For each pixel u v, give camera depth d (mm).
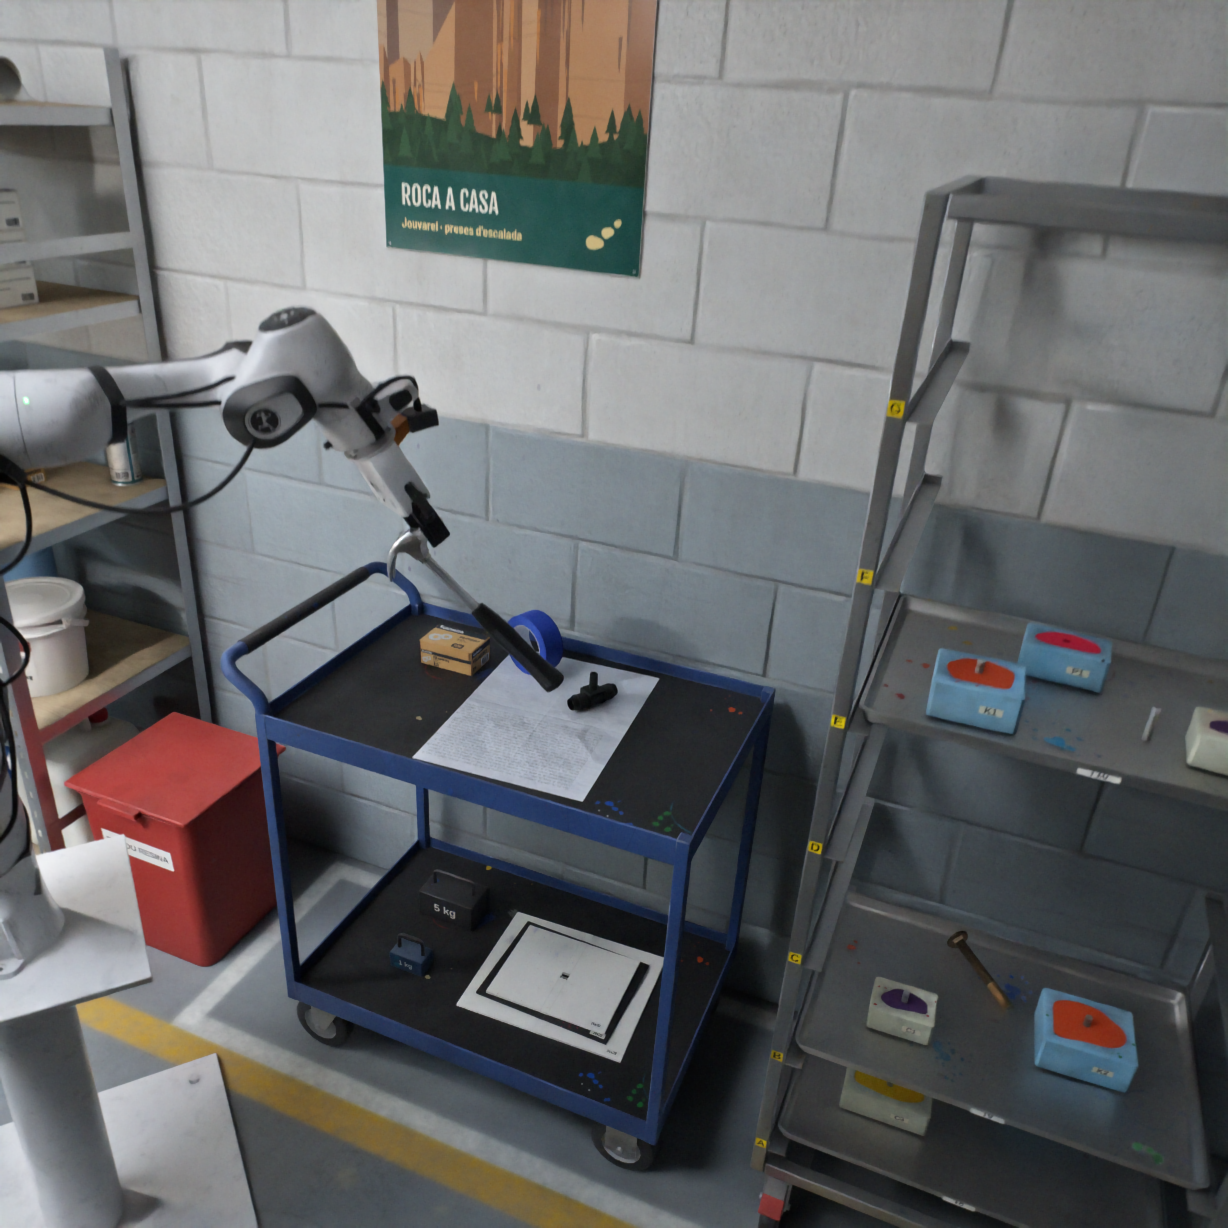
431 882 2227
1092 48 1386
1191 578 1605
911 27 1455
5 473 1211
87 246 1963
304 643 2404
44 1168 1625
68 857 1630
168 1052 2091
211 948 2274
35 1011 1363
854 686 1328
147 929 2307
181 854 2125
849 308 1638
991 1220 1869
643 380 1820
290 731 1723
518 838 2388
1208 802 1240
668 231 1699
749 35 1537
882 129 1520
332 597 1978
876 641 1757
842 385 1691
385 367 2013
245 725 2595
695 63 1581
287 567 2324
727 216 1653
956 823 1935
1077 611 1692
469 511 2073
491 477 2022
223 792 2156
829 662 1901
